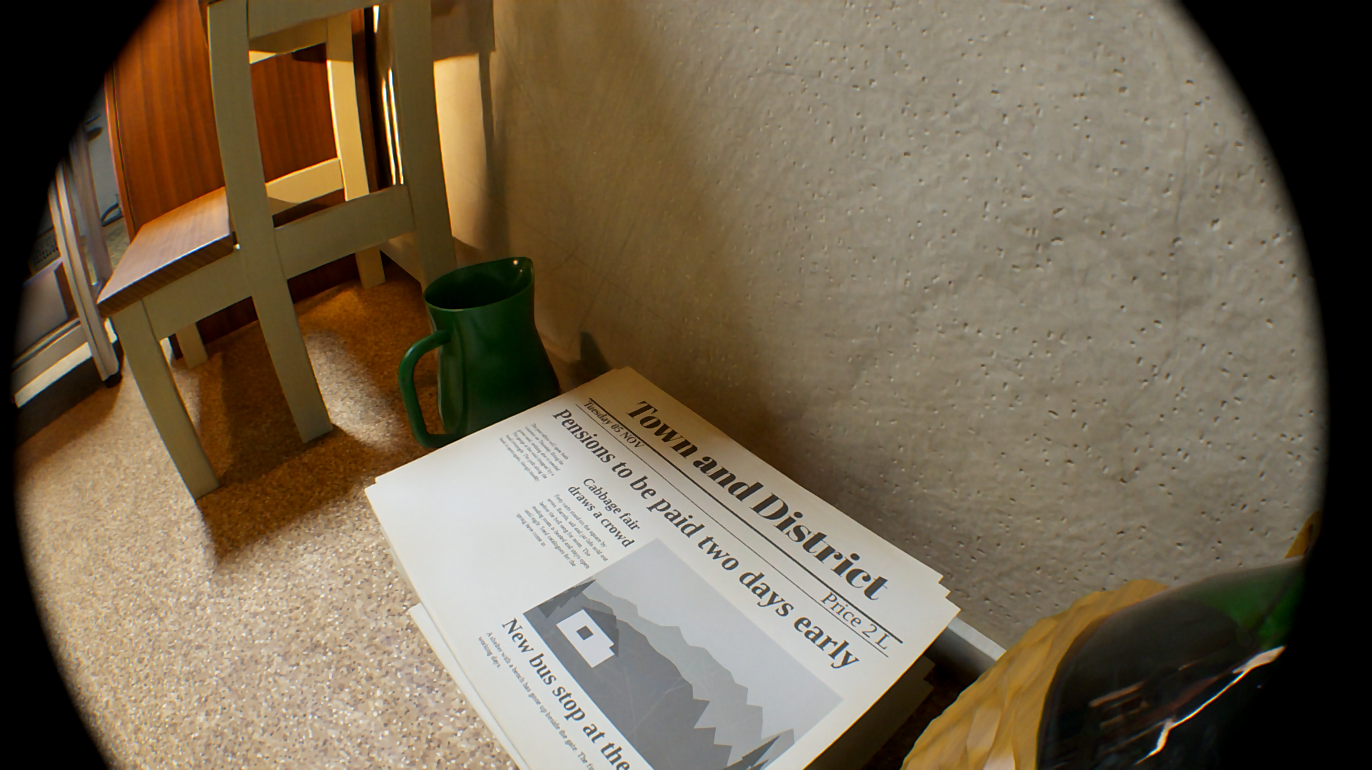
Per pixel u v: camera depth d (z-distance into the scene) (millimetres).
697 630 277
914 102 243
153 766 250
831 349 356
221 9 297
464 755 321
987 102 214
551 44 430
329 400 638
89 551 408
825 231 322
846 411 366
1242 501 172
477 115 576
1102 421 231
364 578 433
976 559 325
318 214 480
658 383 516
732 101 327
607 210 470
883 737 310
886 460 355
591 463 376
